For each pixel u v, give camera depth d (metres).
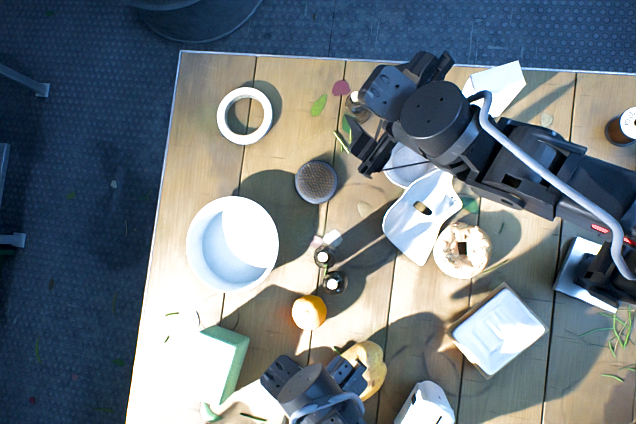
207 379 0.764
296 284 0.828
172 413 0.852
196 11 1.659
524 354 0.752
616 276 0.584
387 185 0.811
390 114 0.483
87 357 1.869
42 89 1.971
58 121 1.972
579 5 1.626
